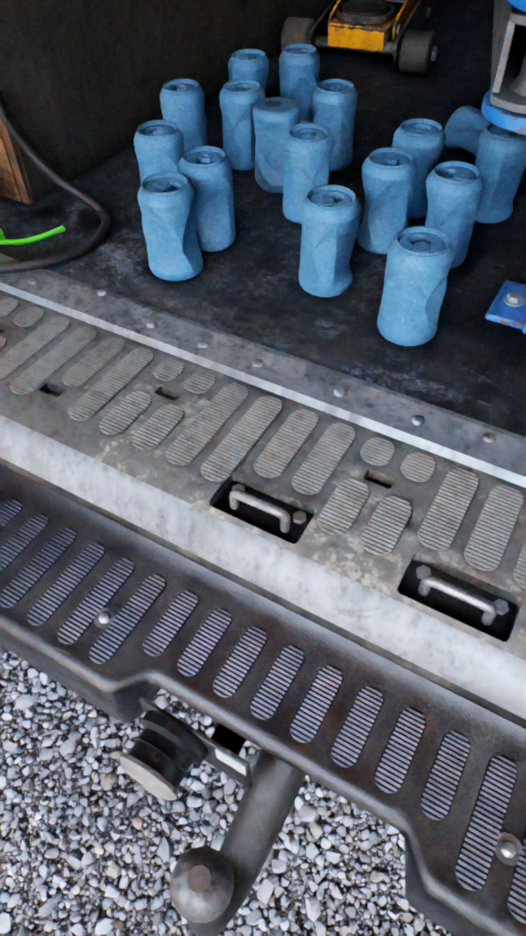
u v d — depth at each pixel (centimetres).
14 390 66.7
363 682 55.4
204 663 56.7
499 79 60.2
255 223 87.7
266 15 124.5
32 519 67.4
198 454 60.5
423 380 66.0
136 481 59.6
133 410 64.4
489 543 53.2
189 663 56.6
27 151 85.4
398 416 62.3
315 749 51.8
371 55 132.1
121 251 83.6
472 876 45.8
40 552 64.6
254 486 58.9
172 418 63.5
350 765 50.9
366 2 125.2
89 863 85.5
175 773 54.9
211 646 57.6
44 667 63.5
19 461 65.8
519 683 47.6
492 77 64.0
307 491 57.2
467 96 116.5
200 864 47.9
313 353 69.2
